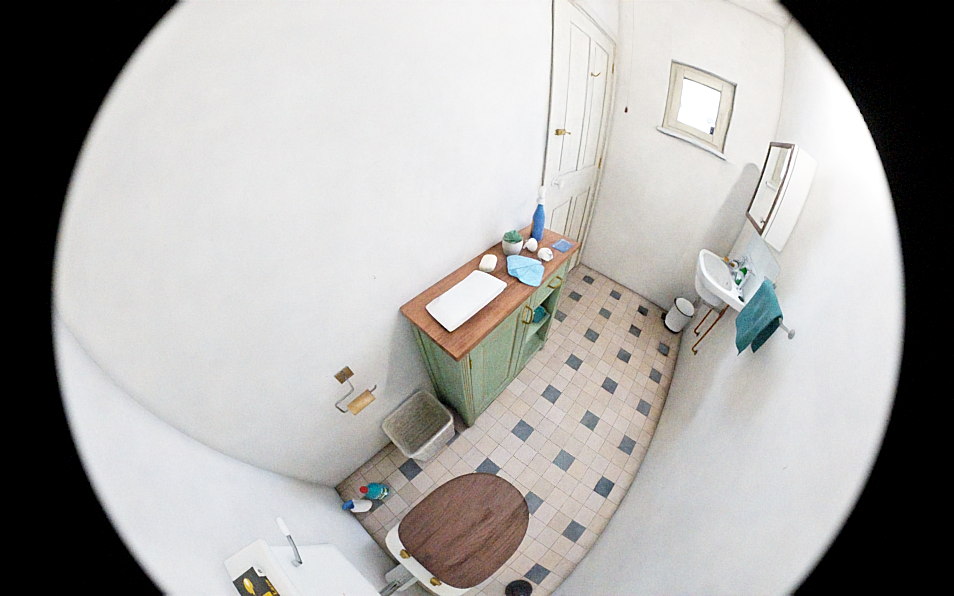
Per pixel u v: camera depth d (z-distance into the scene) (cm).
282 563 17.3
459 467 111.8
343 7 17.0
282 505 47.9
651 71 85.2
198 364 29.9
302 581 16.7
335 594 19.4
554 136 90.9
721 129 78.4
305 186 38.0
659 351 157.0
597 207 187.6
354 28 22.4
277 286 43.0
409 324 86.8
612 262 206.8
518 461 113.4
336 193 44.4
